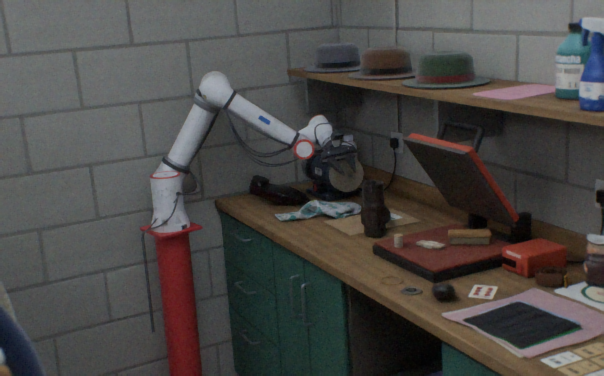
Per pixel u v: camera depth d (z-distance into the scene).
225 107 3.108
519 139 2.739
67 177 3.269
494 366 1.974
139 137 3.364
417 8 3.116
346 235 2.940
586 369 1.894
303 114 3.678
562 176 2.597
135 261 3.466
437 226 2.976
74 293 3.378
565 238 2.603
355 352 2.704
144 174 3.404
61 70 3.177
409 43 3.199
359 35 3.519
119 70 3.274
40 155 3.206
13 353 1.257
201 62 3.417
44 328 3.354
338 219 3.123
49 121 3.195
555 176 2.624
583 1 2.409
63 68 3.179
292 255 2.950
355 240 2.879
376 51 2.992
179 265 3.214
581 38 2.237
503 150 2.819
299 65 3.620
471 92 2.531
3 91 3.102
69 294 3.370
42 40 3.124
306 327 2.950
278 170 3.680
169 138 3.421
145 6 3.268
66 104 3.210
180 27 3.347
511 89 2.512
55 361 3.404
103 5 3.196
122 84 3.290
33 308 3.317
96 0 3.181
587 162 2.495
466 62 2.667
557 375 1.875
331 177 3.335
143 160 3.390
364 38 3.487
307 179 3.757
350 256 2.720
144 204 3.431
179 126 3.430
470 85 2.623
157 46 3.322
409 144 2.670
